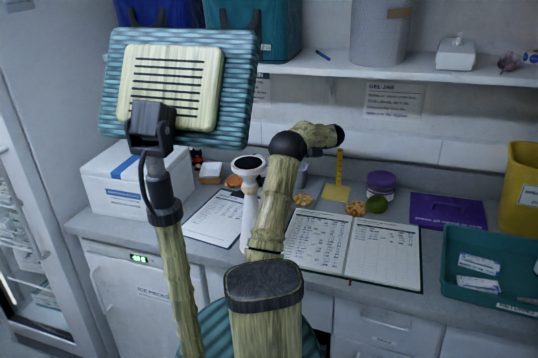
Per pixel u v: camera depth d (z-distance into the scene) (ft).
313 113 5.171
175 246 2.218
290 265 2.461
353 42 4.235
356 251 4.102
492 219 4.540
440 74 3.668
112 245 4.806
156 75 2.057
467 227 4.153
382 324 3.717
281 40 4.090
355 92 4.850
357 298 3.717
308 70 4.069
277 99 5.252
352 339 4.158
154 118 1.872
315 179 5.445
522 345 3.436
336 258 4.008
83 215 4.943
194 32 2.084
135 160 4.744
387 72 3.816
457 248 4.131
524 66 3.752
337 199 4.968
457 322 3.449
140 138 2.009
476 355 3.666
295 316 2.393
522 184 3.967
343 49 4.655
